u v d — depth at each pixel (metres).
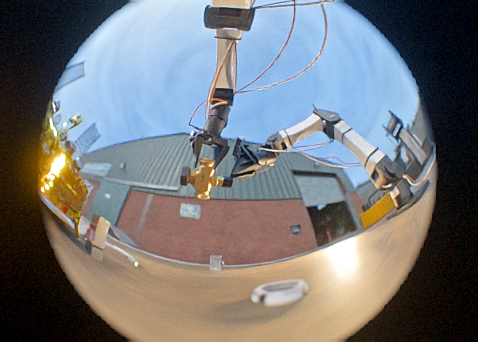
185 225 2.718
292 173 4.602
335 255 0.157
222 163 4.541
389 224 0.070
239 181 3.982
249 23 0.082
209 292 0.090
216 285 0.127
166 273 0.147
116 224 2.036
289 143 0.411
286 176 4.436
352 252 0.104
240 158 0.365
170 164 4.118
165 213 2.824
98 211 1.916
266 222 3.081
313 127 0.356
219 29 0.115
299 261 0.296
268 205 3.486
